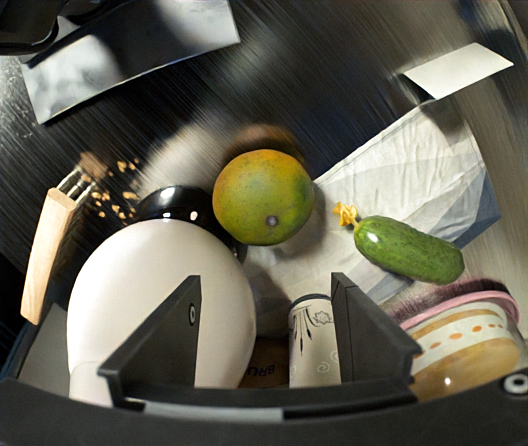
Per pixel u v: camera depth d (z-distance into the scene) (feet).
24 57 0.672
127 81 0.808
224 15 0.704
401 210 1.026
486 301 1.219
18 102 0.800
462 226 1.065
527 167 0.938
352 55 0.785
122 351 0.184
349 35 0.756
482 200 1.009
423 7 0.693
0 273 4.939
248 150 0.927
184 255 0.662
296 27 0.749
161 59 0.757
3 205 0.996
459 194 0.997
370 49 0.774
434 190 0.989
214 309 0.621
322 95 0.846
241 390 0.177
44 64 0.723
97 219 1.035
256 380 1.171
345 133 0.901
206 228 0.937
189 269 0.641
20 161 0.909
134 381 0.176
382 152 0.926
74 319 0.565
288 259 1.109
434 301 1.265
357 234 0.967
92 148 0.905
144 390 0.168
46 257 0.935
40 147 0.890
